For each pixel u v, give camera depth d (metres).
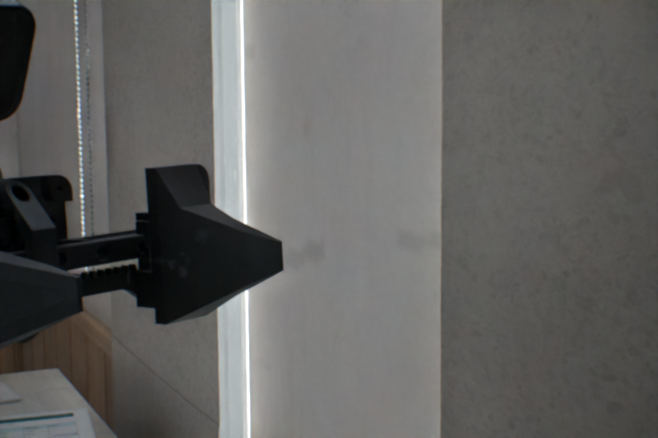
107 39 1.236
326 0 0.783
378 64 0.718
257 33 0.903
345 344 0.788
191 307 0.438
